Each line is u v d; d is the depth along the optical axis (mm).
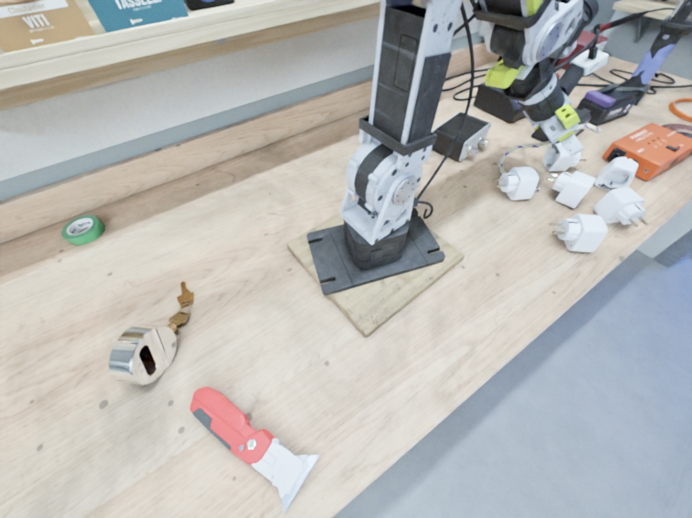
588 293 1466
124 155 595
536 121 527
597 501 991
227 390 391
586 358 1276
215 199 621
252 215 589
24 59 335
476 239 537
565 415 1147
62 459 349
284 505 312
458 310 452
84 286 497
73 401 388
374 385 390
